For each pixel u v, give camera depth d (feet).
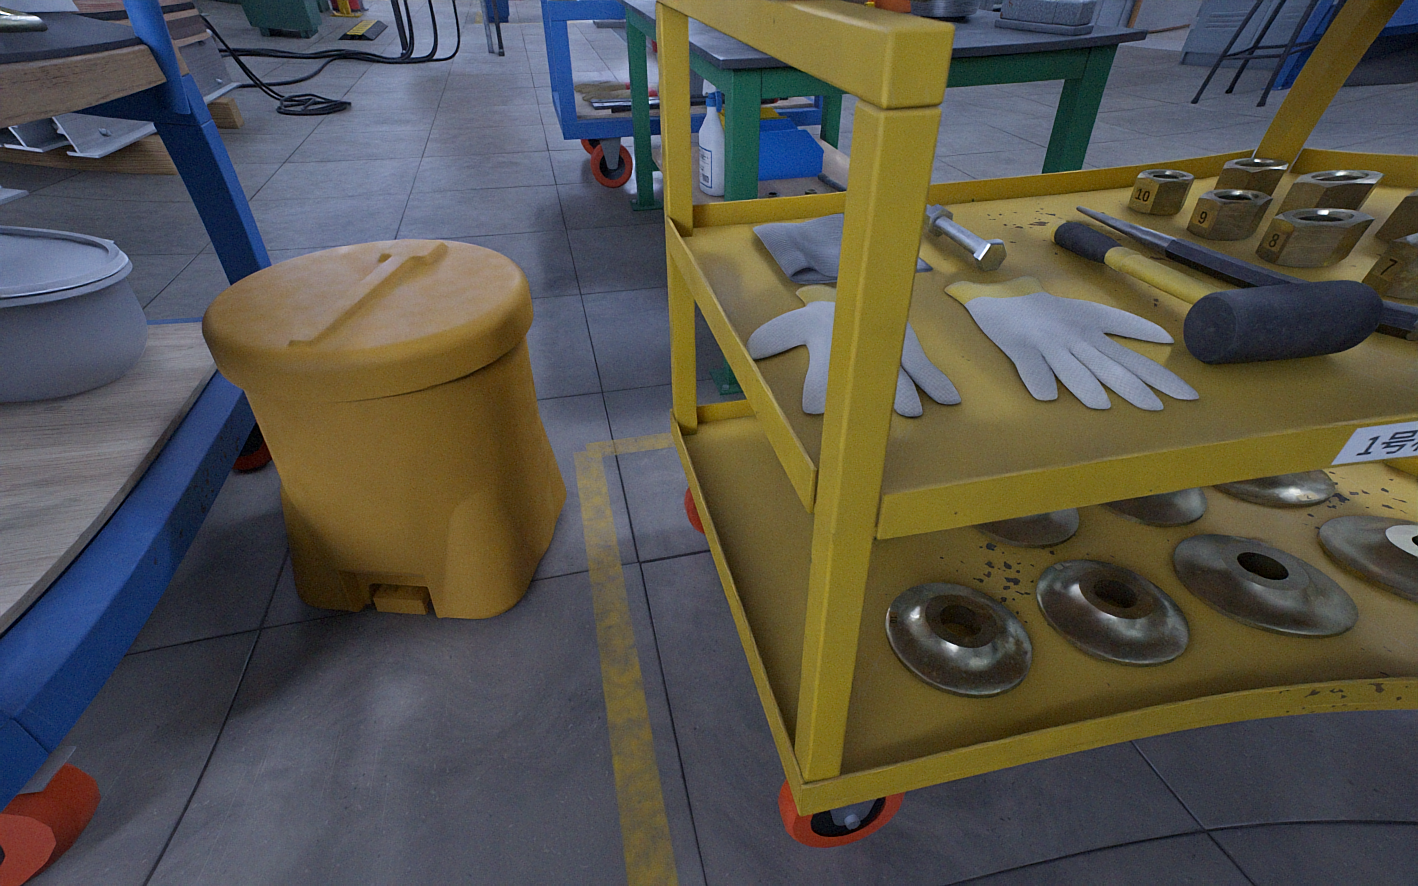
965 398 1.888
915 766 1.989
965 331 2.202
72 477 2.780
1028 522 2.832
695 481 2.986
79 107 2.677
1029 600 2.577
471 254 3.219
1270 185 3.053
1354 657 2.414
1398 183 3.118
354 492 2.806
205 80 10.846
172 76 3.247
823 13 1.188
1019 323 2.177
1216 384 1.934
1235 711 2.209
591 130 8.061
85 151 7.967
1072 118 4.443
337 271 3.055
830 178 6.689
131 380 3.355
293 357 2.467
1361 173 2.860
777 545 2.805
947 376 1.982
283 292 2.878
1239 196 2.811
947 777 2.060
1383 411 1.819
